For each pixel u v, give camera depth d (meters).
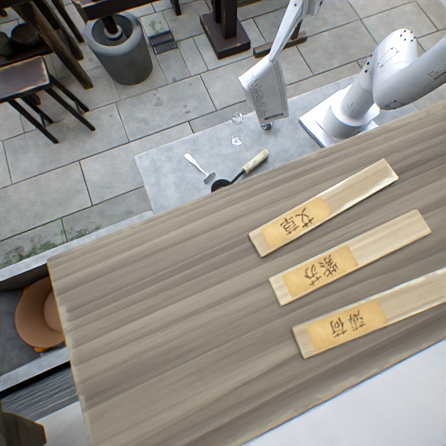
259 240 0.178
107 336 0.164
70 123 1.608
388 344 0.165
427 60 0.370
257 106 0.452
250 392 0.157
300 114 0.749
